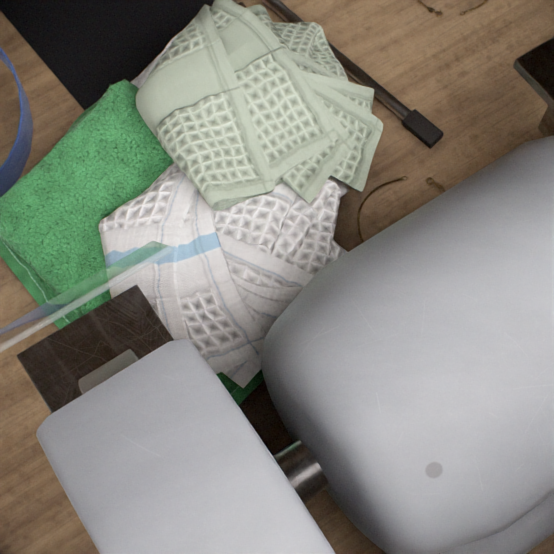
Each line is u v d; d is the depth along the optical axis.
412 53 0.538
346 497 0.300
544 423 0.276
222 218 0.428
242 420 0.227
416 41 0.541
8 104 0.516
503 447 0.271
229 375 0.421
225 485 0.218
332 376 0.275
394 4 0.551
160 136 0.416
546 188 0.296
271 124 0.420
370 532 0.305
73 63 0.527
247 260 0.413
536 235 0.285
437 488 0.272
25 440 0.443
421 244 0.293
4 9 0.541
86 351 0.355
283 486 0.221
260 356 0.419
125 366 0.277
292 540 0.218
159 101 0.419
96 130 0.445
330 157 0.440
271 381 0.311
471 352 0.269
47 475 0.437
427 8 0.549
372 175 0.505
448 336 0.269
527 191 0.298
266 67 0.424
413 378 0.268
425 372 0.267
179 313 0.406
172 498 0.217
